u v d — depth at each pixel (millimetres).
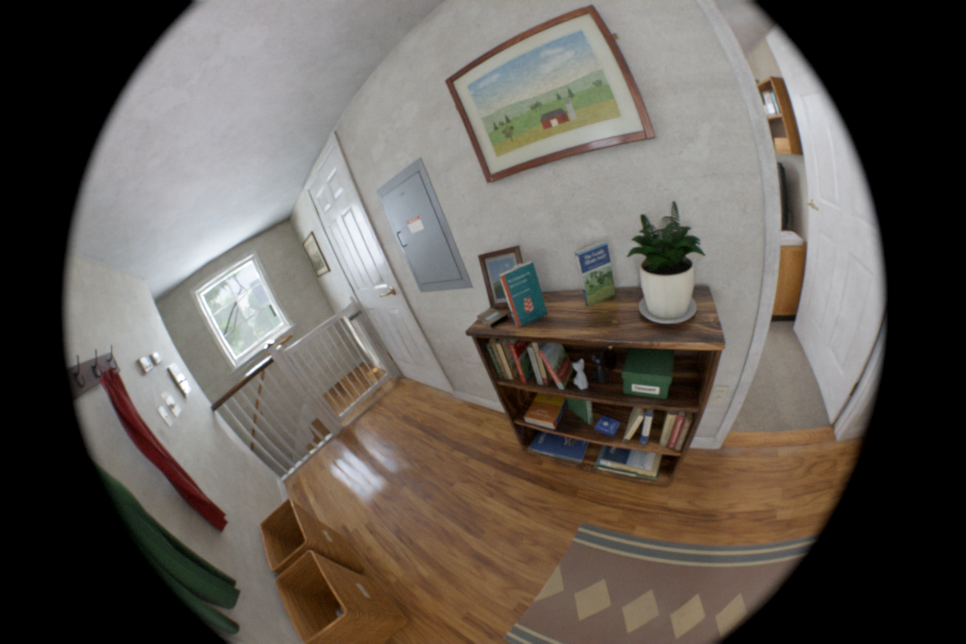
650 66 331
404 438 1699
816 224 390
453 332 1481
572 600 465
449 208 1010
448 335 1532
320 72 594
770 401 643
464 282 1195
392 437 1743
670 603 244
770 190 276
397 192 1130
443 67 641
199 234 1067
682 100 337
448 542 895
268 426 1490
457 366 1675
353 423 2041
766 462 441
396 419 1928
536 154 673
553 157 643
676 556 419
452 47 573
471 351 1476
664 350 631
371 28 477
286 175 1364
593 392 751
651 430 744
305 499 1283
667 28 218
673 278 441
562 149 619
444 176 933
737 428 702
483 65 566
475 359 1497
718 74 216
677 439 605
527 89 557
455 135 798
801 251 619
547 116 581
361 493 1297
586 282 691
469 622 473
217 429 1020
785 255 743
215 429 990
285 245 2420
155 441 289
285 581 404
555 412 993
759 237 365
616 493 840
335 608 460
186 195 620
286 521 779
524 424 1067
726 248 458
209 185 741
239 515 587
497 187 833
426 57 639
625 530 658
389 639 376
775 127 532
